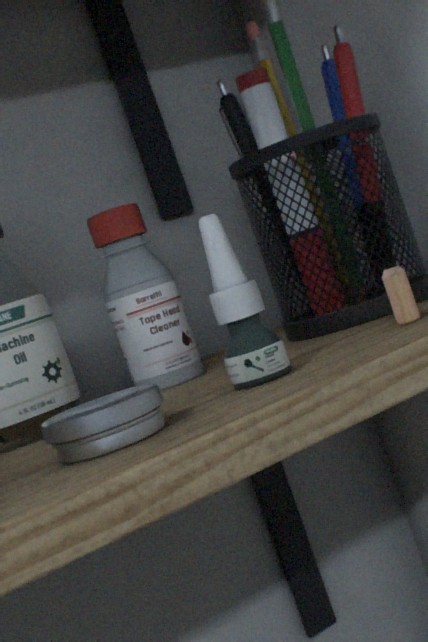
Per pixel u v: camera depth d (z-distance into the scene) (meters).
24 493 0.305
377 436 0.646
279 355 0.371
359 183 0.460
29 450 0.415
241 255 0.611
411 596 0.644
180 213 0.593
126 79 0.577
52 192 0.553
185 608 0.563
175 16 0.608
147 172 0.578
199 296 0.592
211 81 0.616
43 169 0.552
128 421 0.328
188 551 0.568
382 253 0.483
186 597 0.564
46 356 0.442
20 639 0.513
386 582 0.636
